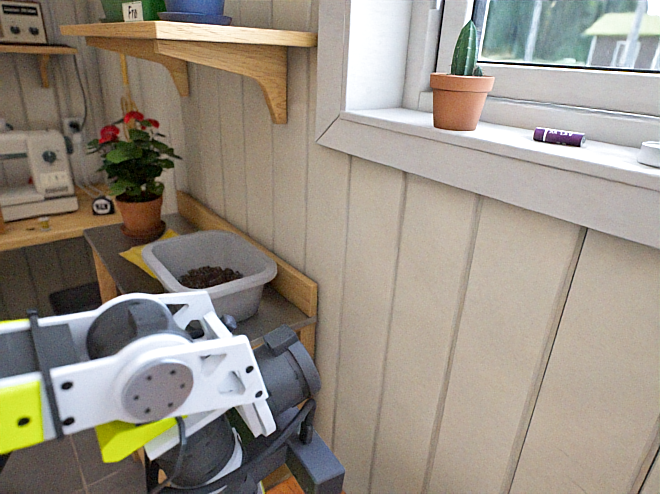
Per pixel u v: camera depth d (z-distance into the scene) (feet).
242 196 3.328
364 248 2.312
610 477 1.522
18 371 0.762
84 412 0.812
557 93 1.784
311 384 1.169
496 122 1.942
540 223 1.524
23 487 4.647
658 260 1.268
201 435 0.998
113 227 3.987
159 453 0.966
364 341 2.491
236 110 3.106
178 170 4.332
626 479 1.479
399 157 1.910
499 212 1.640
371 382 2.524
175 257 3.023
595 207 1.325
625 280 1.349
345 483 3.025
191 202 4.046
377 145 2.001
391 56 2.184
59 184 5.152
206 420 1.013
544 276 1.554
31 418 0.742
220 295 2.427
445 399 2.086
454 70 1.690
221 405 0.974
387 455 2.555
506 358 1.756
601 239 1.378
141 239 3.774
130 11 2.690
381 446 2.584
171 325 0.912
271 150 2.856
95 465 4.926
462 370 1.954
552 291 1.542
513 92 1.927
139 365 0.820
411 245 2.036
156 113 4.485
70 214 5.294
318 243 2.647
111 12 3.054
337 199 2.405
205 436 0.994
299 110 2.506
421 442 2.286
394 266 2.172
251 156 3.078
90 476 4.799
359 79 2.110
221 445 1.081
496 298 1.732
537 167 1.439
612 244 1.356
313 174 2.533
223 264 3.186
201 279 2.860
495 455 1.910
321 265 2.673
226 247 3.153
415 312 2.112
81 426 0.819
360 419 2.700
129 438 0.947
